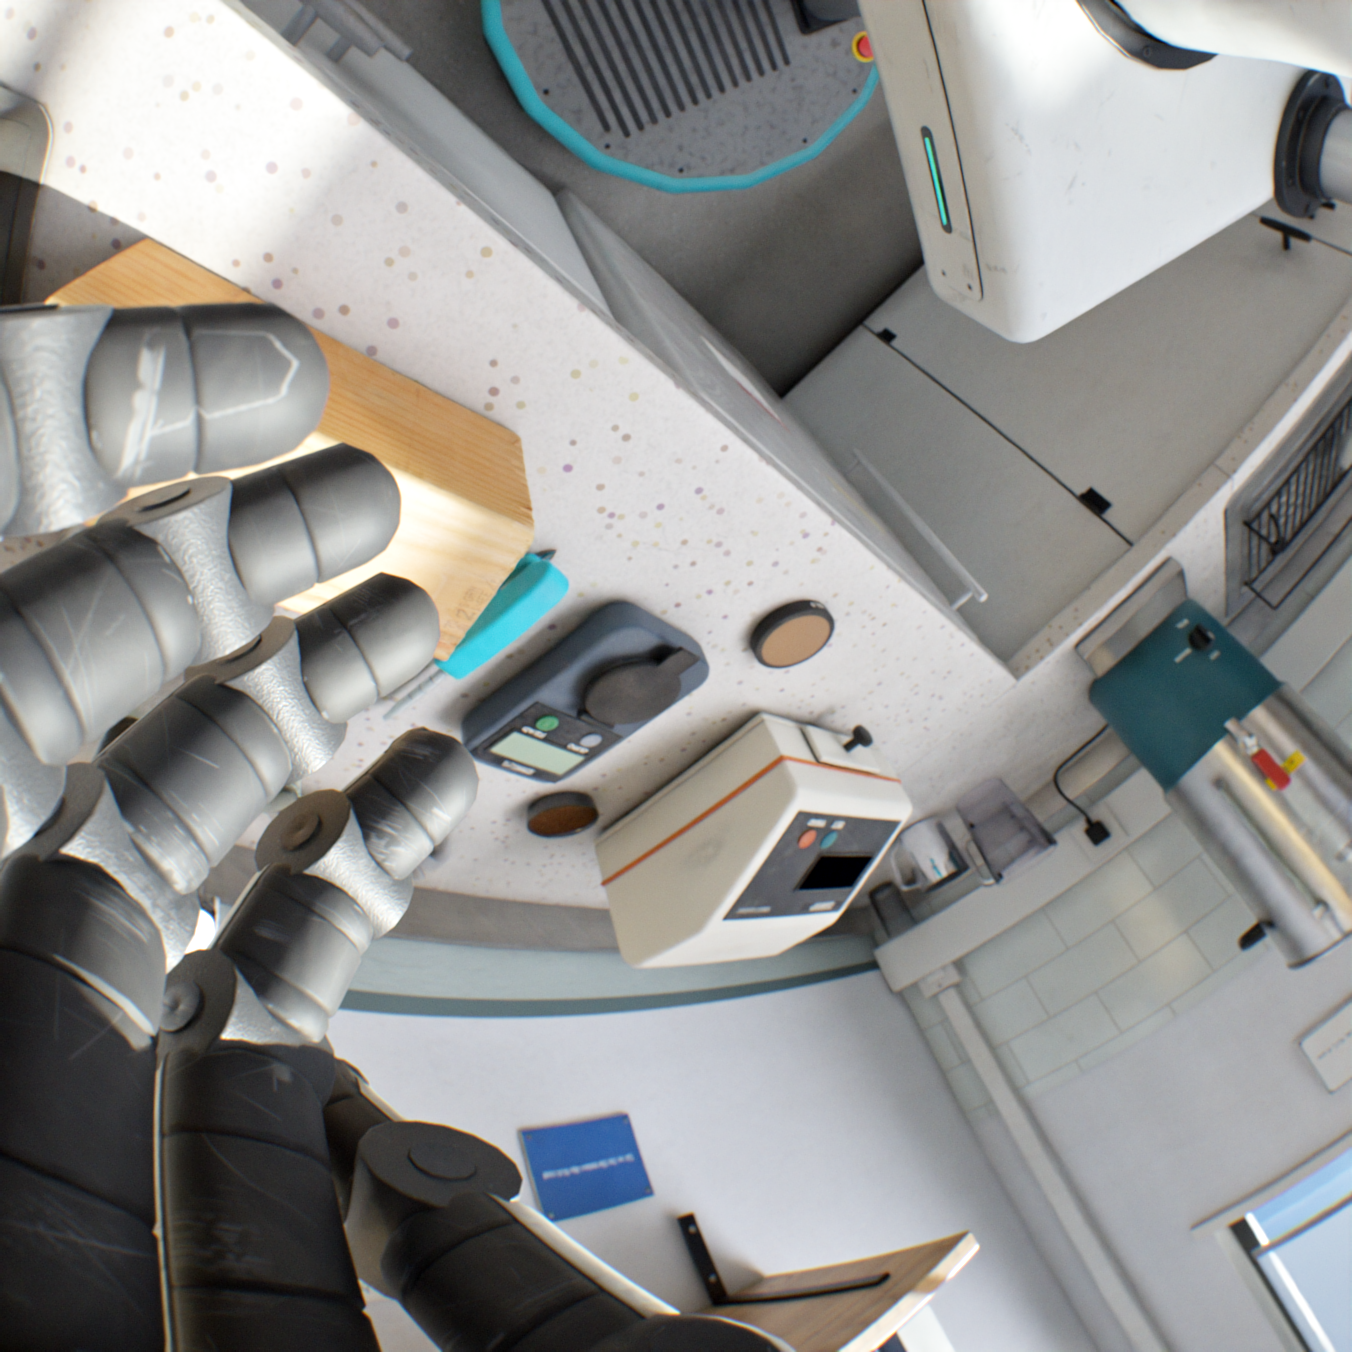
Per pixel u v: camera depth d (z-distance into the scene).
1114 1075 0.691
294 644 0.085
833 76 0.873
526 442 0.330
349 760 0.421
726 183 0.920
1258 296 0.755
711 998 0.727
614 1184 0.397
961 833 1.069
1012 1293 0.389
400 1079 0.379
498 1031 0.493
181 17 0.171
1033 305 0.248
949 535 0.929
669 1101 0.538
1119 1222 0.466
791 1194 0.487
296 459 0.080
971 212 0.237
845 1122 0.647
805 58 0.846
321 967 0.065
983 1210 0.570
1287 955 0.470
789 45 0.829
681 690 0.442
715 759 0.540
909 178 0.268
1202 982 0.700
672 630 0.429
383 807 0.089
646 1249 0.339
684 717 0.515
